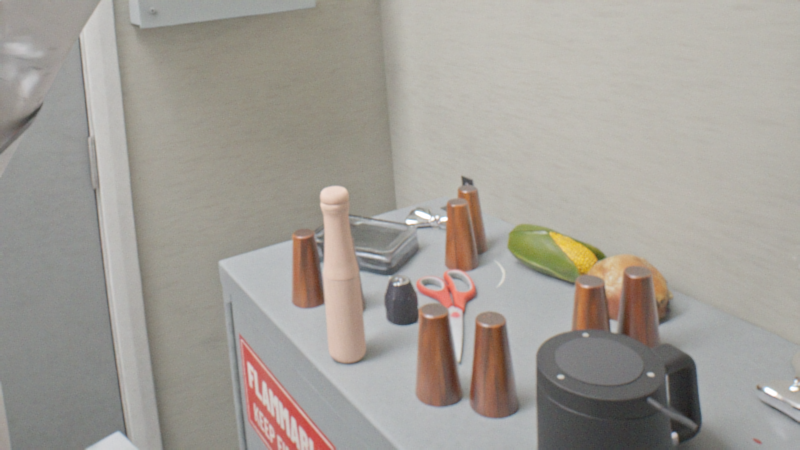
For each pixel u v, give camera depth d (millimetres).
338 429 739
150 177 1205
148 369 1193
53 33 306
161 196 1214
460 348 762
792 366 672
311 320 869
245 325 989
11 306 1108
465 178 1212
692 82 805
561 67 991
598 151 945
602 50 922
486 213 1166
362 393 709
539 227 941
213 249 1259
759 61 727
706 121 792
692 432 587
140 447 1190
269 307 912
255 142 1292
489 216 1151
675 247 843
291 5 1218
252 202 1291
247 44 1282
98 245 1169
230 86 1268
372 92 1405
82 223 1157
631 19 876
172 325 1226
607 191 937
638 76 874
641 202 886
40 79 338
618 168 916
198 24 1239
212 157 1255
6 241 1104
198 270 1246
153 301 1211
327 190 771
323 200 763
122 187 1170
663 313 772
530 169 1069
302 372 809
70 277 1149
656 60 848
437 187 1297
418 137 1335
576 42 961
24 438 1116
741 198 758
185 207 1234
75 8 311
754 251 750
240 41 1275
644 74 866
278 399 898
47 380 1133
